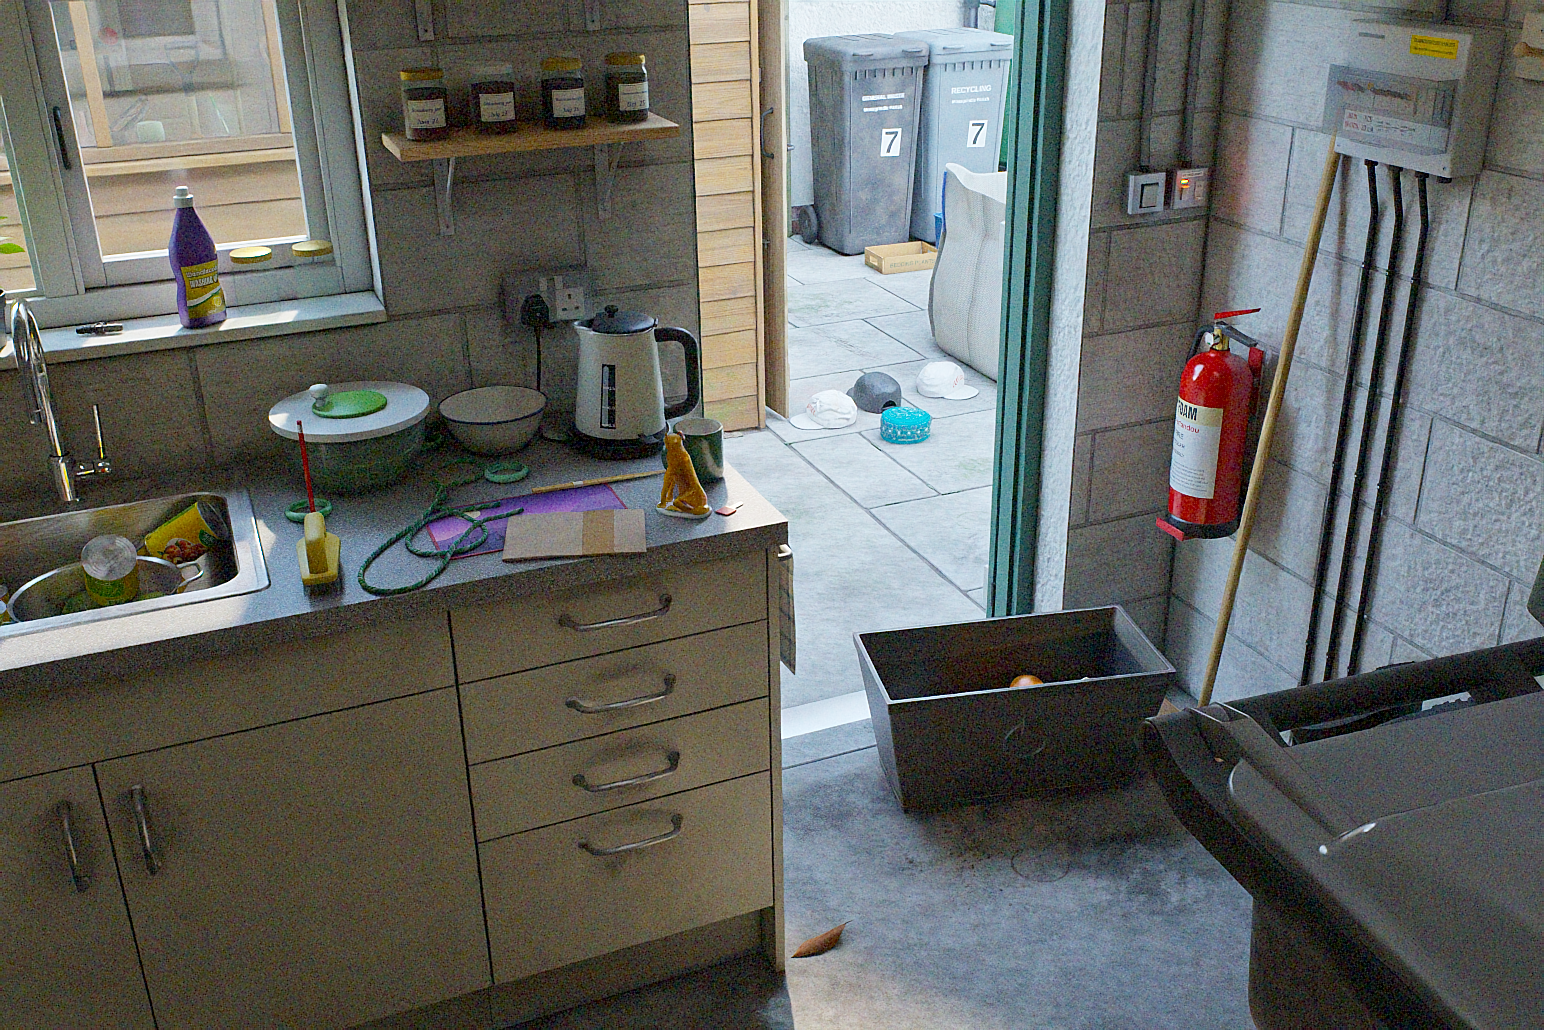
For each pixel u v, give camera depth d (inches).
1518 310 96.07
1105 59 113.59
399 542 86.77
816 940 106.22
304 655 81.43
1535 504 97.41
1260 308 113.72
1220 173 120.71
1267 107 114.33
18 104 90.10
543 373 105.21
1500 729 55.13
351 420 91.96
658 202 103.82
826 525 173.59
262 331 95.57
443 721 86.36
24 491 94.45
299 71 96.46
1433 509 105.68
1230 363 117.31
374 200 96.25
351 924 89.06
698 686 92.51
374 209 96.54
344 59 96.30
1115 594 134.78
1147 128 116.48
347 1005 91.12
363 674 83.24
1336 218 109.59
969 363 224.47
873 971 104.14
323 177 98.61
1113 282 121.71
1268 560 123.63
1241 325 121.52
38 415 82.86
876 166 281.85
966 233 220.54
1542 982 41.08
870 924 108.71
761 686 94.42
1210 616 132.15
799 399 213.64
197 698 79.94
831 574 161.76
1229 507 121.51
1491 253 97.23
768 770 97.23
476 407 102.24
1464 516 103.15
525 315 100.20
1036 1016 99.85
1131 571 134.49
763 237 199.67
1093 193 117.83
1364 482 111.57
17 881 79.81
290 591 81.17
